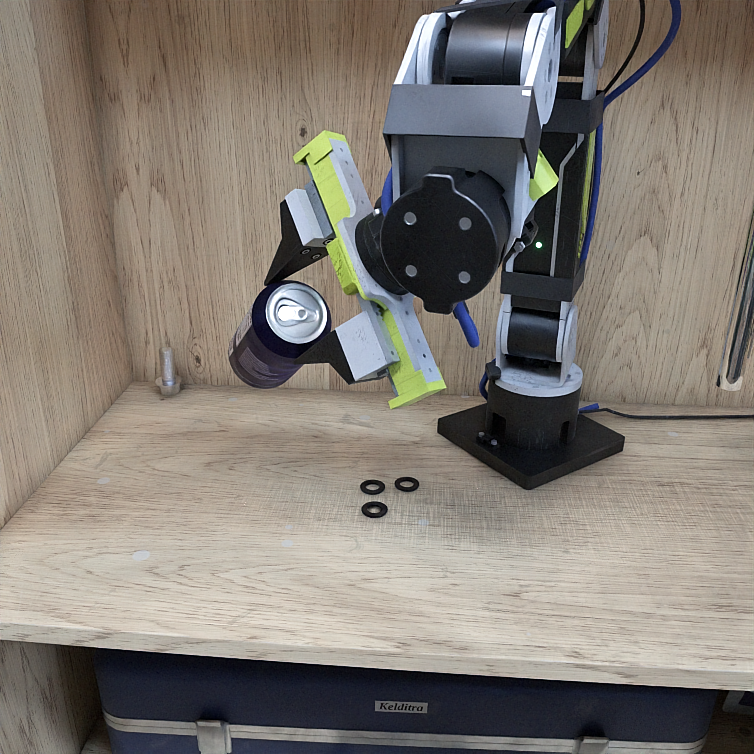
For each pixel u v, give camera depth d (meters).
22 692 0.699
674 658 0.523
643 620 0.558
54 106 0.715
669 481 0.734
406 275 0.389
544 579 0.600
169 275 0.877
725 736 0.849
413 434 0.818
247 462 0.761
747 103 0.750
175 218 0.848
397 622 0.555
